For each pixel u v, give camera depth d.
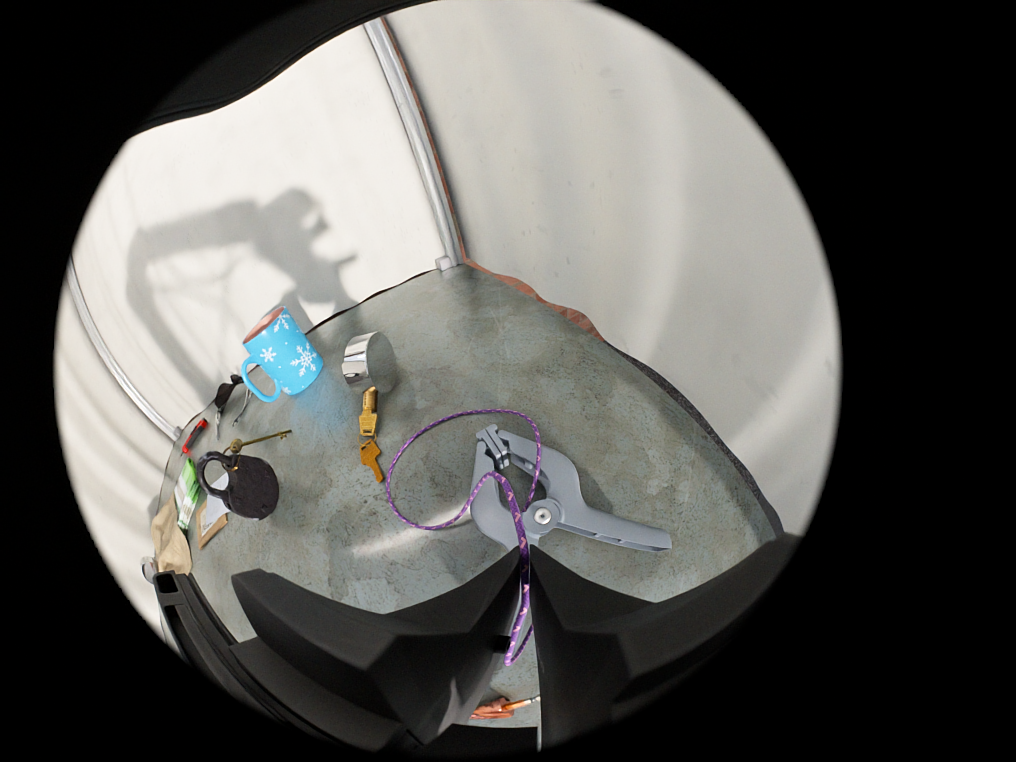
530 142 0.168
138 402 0.240
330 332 0.452
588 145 0.123
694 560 0.057
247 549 0.147
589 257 0.225
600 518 0.102
